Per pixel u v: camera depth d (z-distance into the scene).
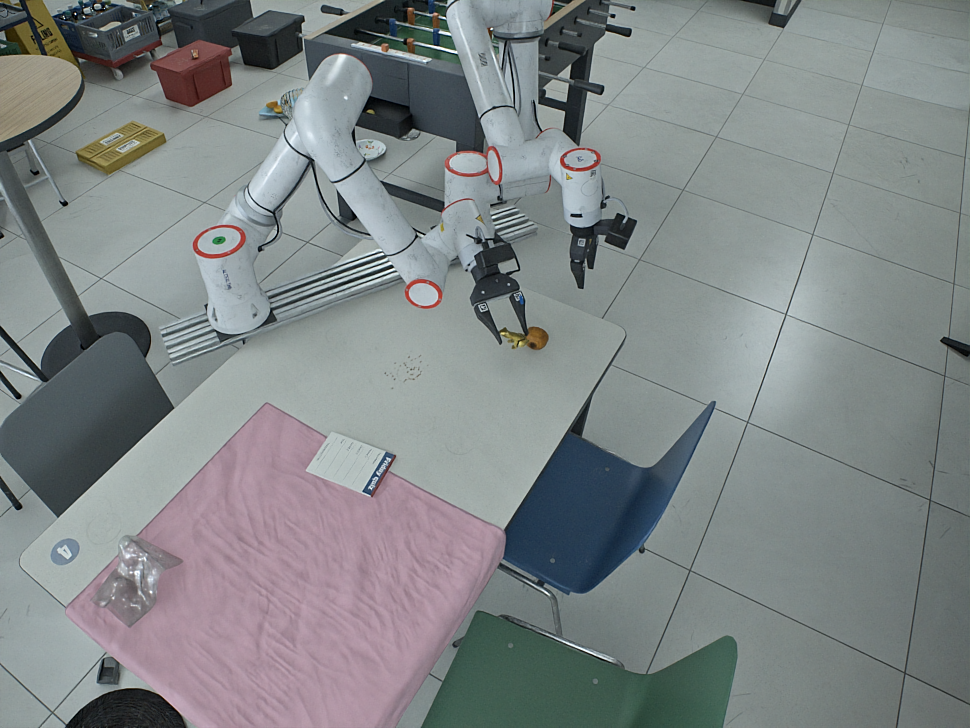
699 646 1.834
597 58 4.342
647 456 2.263
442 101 2.354
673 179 3.370
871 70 4.330
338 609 1.161
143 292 2.825
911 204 3.264
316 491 1.319
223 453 1.378
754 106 3.930
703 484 2.187
